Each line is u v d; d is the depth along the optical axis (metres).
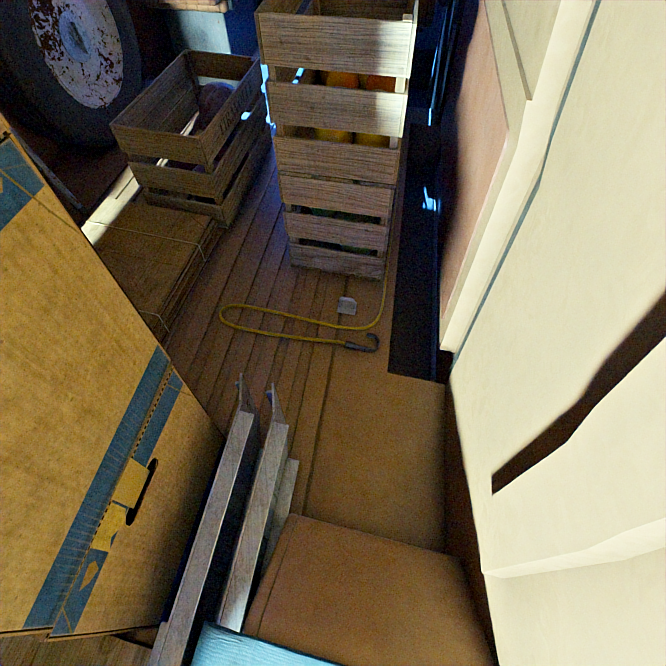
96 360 0.405
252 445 0.754
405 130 1.555
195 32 1.712
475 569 0.531
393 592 0.508
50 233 0.332
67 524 0.388
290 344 0.972
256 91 1.277
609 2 0.313
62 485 0.376
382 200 0.875
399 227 1.220
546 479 0.314
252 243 1.198
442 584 0.537
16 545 0.331
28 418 0.330
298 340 0.979
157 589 0.595
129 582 0.515
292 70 0.884
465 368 0.724
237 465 0.595
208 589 0.606
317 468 0.797
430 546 0.714
